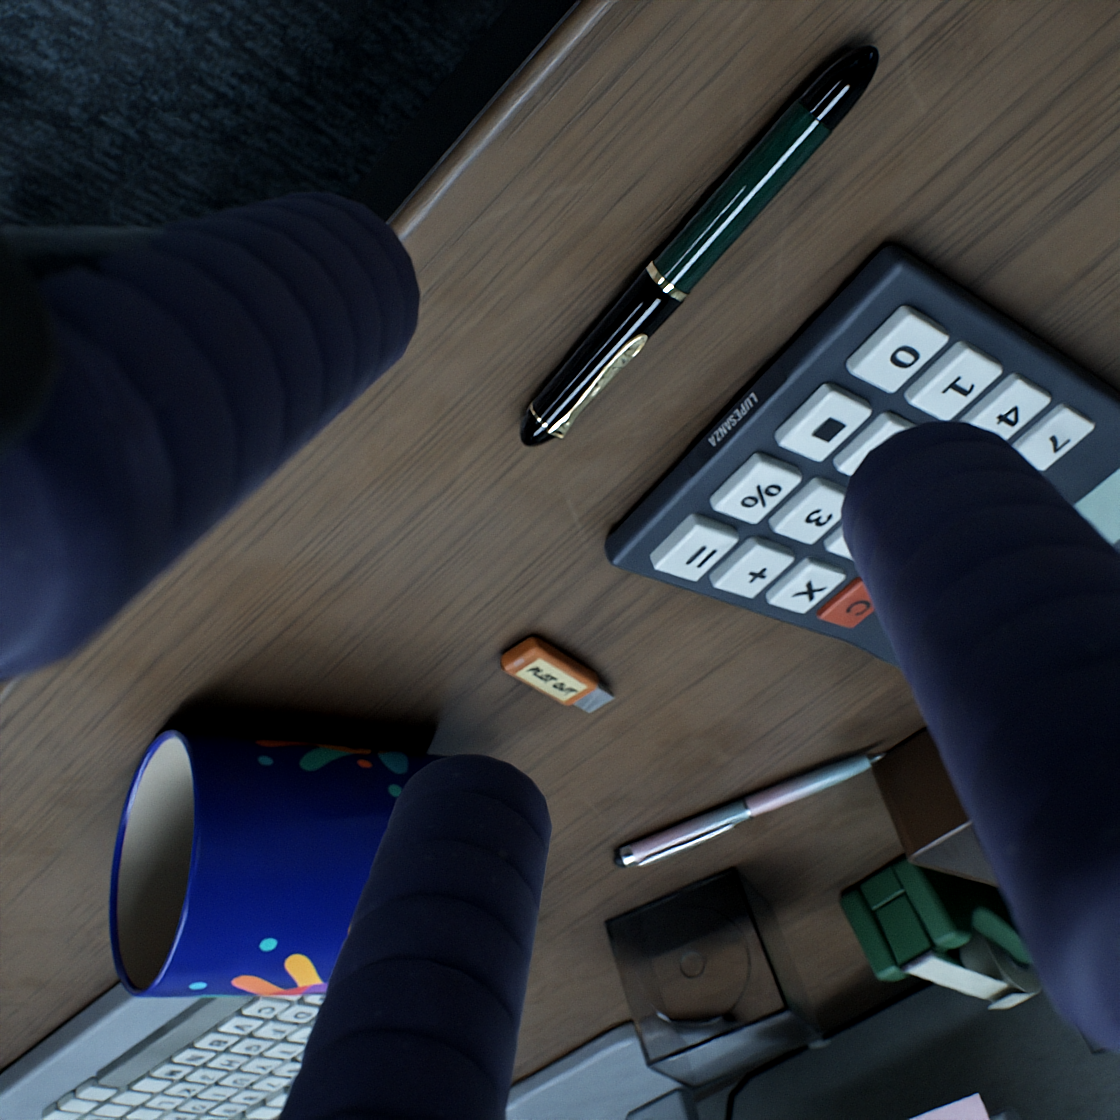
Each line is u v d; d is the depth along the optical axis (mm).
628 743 450
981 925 638
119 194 982
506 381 287
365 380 68
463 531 326
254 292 52
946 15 240
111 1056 515
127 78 908
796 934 686
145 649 329
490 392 288
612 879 549
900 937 615
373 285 69
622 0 220
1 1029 501
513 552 339
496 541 333
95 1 853
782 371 298
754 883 603
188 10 880
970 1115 638
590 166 246
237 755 338
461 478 309
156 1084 534
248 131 971
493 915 80
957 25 243
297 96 959
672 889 579
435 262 254
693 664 417
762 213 268
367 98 977
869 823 581
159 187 988
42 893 418
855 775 531
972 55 250
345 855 336
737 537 335
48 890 417
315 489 298
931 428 78
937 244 290
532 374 287
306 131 985
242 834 320
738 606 371
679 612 388
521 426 292
